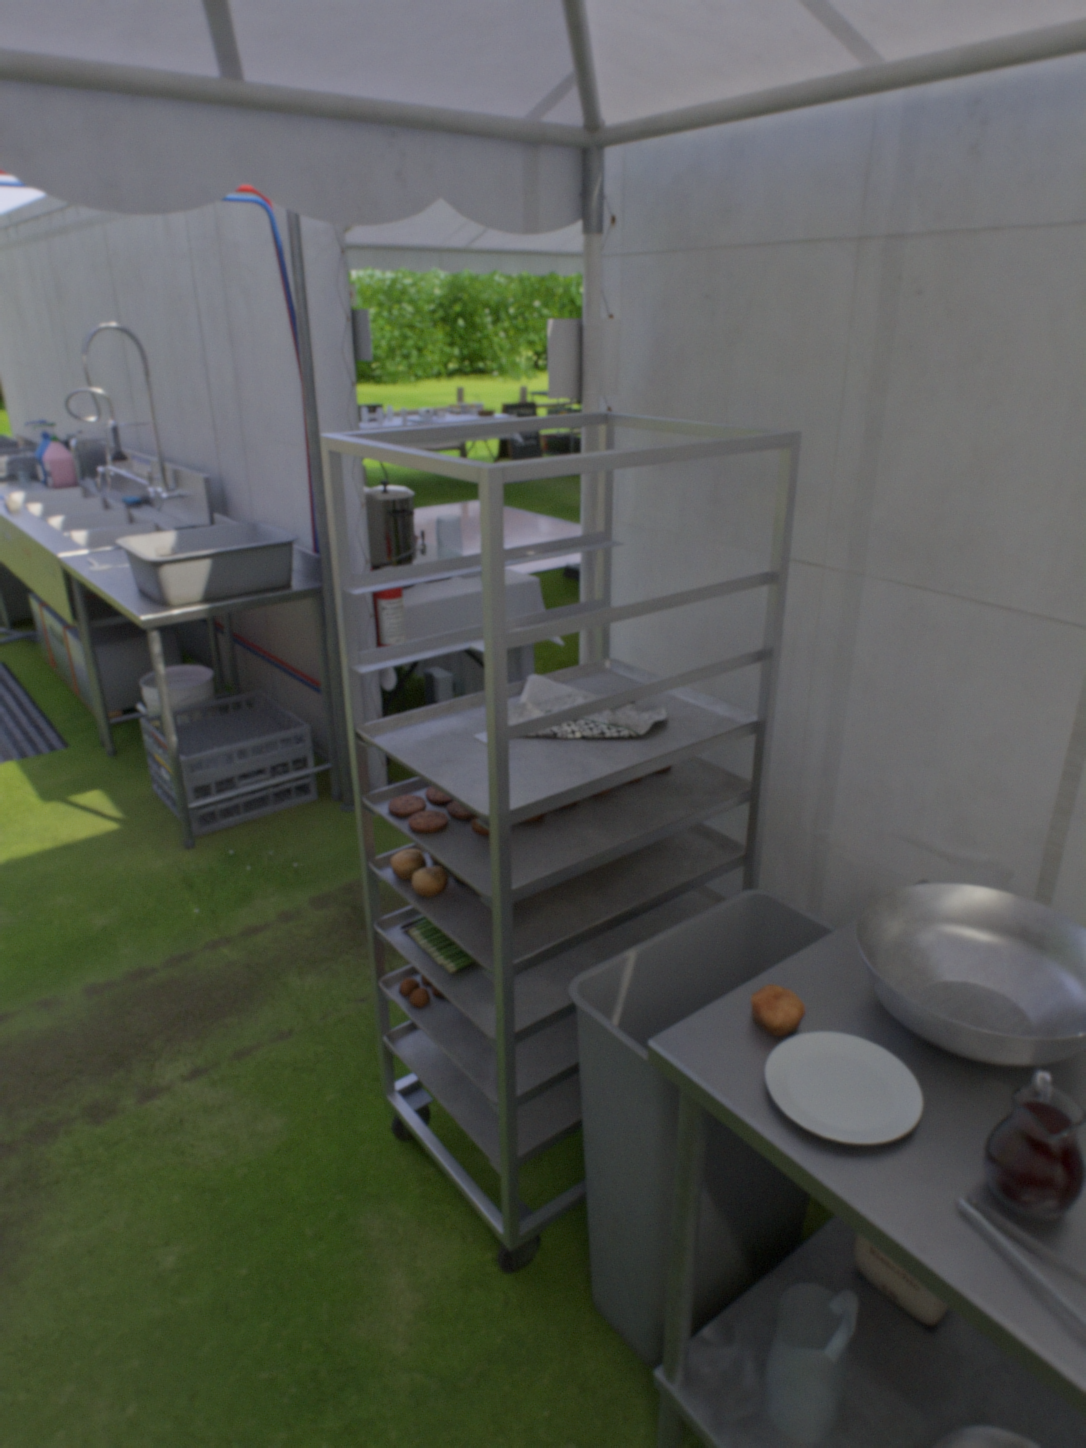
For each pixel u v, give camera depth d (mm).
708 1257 1728
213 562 3300
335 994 2780
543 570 7360
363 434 1685
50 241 5674
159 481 4770
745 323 1897
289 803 3830
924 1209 1055
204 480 4262
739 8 1412
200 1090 2438
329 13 1408
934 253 1566
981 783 1732
